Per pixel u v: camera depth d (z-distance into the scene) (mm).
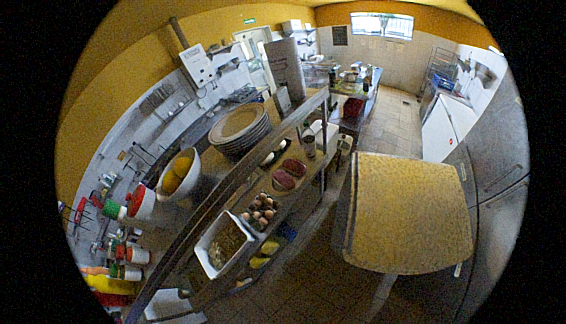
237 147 289
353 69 1799
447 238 237
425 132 1410
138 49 494
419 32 1110
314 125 1069
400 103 2256
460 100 759
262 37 2010
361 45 2423
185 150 283
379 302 606
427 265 224
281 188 706
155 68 838
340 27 2290
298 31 2130
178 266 481
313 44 2932
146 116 1027
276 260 1140
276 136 323
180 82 1232
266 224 597
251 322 685
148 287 104
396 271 312
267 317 726
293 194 668
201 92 1585
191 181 222
